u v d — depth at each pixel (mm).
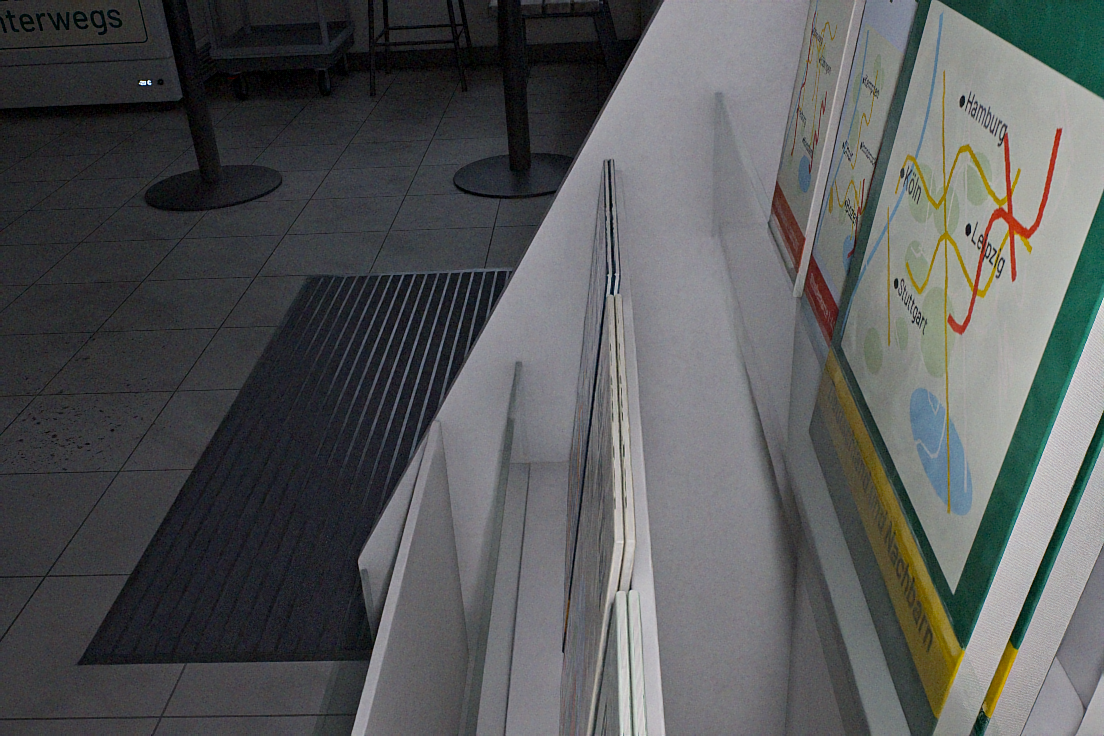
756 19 735
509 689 686
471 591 993
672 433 901
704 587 981
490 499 940
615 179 720
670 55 748
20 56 4218
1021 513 303
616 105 767
